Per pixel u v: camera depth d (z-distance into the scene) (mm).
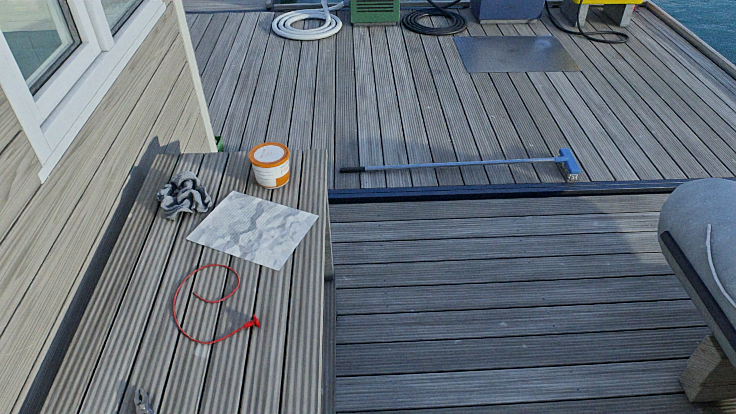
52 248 1124
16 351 984
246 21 4666
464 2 4869
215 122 3348
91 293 1283
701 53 4170
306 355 1063
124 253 1284
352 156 3053
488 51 4156
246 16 4760
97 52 1391
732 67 3842
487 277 2337
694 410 1844
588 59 4063
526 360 2010
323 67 3945
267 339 1092
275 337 1096
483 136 3215
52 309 1112
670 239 1787
